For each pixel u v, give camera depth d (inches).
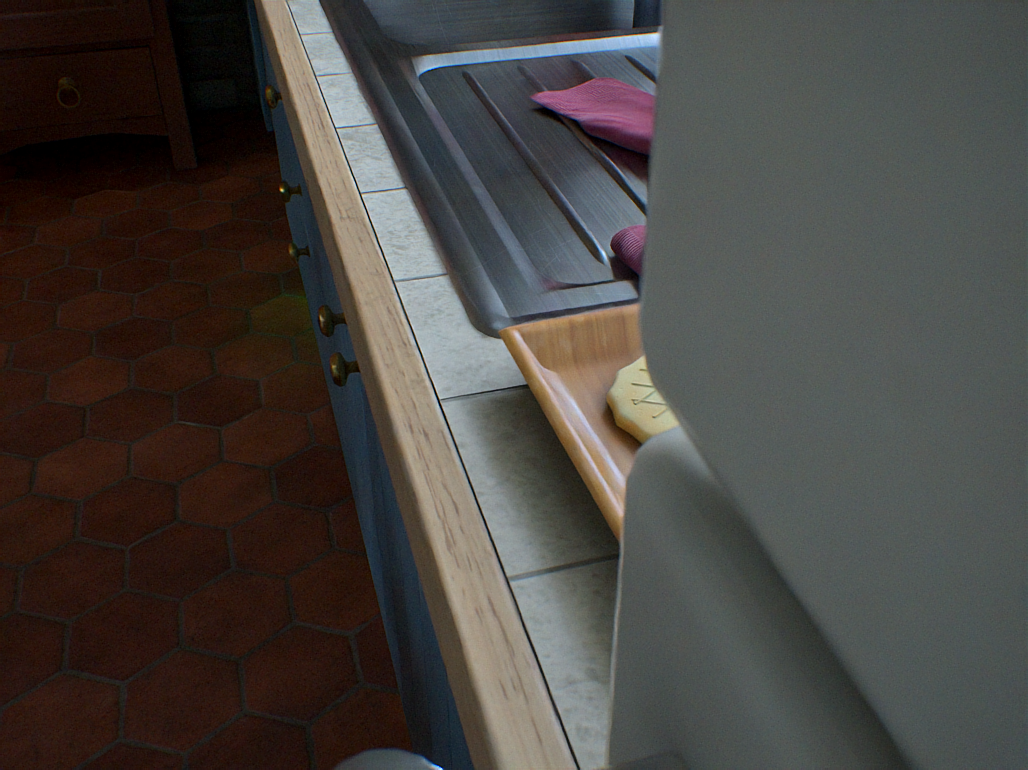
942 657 3.71
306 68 31.36
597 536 14.79
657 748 7.20
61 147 118.17
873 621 4.13
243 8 119.50
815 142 3.97
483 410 17.25
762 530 5.05
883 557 3.98
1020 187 2.96
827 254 4.02
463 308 19.93
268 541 65.72
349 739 53.74
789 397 4.51
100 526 66.92
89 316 88.08
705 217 5.04
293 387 79.44
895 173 3.52
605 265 21.59
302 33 34.30
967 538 3.46
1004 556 3.29
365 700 55.73
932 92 3.27
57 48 102.62
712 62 4.70
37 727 54.43
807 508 4.51
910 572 3.82
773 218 4.39
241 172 112.26
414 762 6.15
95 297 90.67
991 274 3.14
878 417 3.86
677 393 5.76
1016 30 2.88
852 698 5.13
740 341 4.89
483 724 12.25
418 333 19.21
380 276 20.92
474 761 13.33
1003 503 3.26
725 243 4.87
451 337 19.09
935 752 3.85
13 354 83.37
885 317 3.71
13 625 60.15
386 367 18.26
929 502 3.64
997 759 3.50
